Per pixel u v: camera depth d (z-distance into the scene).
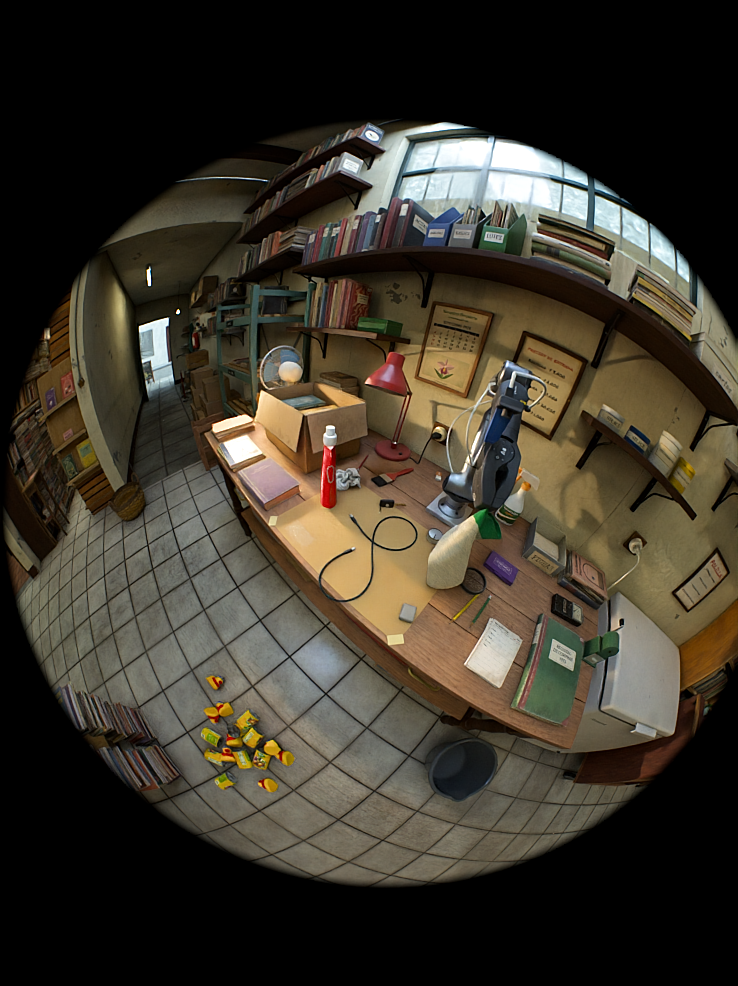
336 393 0.909
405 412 0.939
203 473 1.831
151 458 1.815
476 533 0.403
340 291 0.666
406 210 0.322
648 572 0.505
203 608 0.993
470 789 0.390
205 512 1.509
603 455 0.546
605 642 0.365
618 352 0.351
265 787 0.338
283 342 1.323
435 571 0.485
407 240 0.440
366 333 0.686
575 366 0.479
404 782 0.522
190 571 1.127
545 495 0.766
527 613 0.535
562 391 0.552
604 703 0.270
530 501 0.821
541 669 0.384
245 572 1.259
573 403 0.551
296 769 0.498
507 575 0.611
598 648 0.377
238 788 0.283
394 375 0.599
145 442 2.020
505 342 0.600
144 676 0.507
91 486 0.901
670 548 0.406
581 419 0.555
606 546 0.641
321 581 0.523
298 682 0.872
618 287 0.209
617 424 0.382
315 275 0.775
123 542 1.020
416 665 0.409
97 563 0.764
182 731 0.403
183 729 0.416
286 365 0.922
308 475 0.812
